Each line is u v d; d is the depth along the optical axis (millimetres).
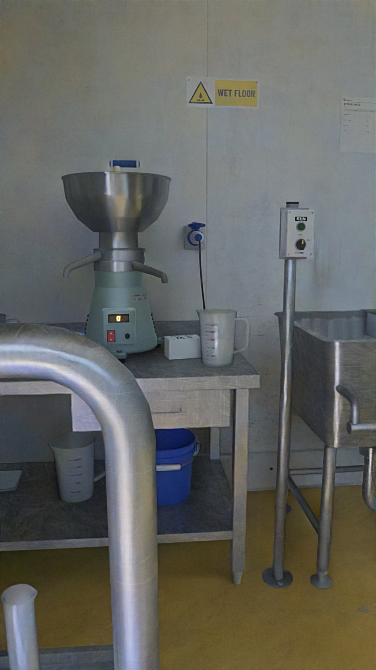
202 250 1961
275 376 2091
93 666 653
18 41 1752
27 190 1854
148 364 1512
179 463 1630
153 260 1950
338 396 1408
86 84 1803
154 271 1484
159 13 1780
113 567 369
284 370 1441
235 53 1832
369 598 1489
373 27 1860
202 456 2033
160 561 1674
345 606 1457
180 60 1818
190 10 1788
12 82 1777
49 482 1809
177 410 1424
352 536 1811
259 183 1932
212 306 2008
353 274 2039
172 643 1324
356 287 2051
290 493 2128
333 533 1831
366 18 1852
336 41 1858
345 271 2034
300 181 1946
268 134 1900
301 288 2029
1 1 1721
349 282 2044
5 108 1791
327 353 1393
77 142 1839
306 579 1580
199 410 1430
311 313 1906
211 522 1555
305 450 2163
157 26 1788
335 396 1411
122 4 1762
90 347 338
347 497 2090
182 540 1499
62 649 659
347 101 1901
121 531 358
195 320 1953
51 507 1639
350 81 1891
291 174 1938
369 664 1248
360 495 2105
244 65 1843
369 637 1337
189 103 1847
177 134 1868
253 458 2133
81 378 332
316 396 1512
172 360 1562
